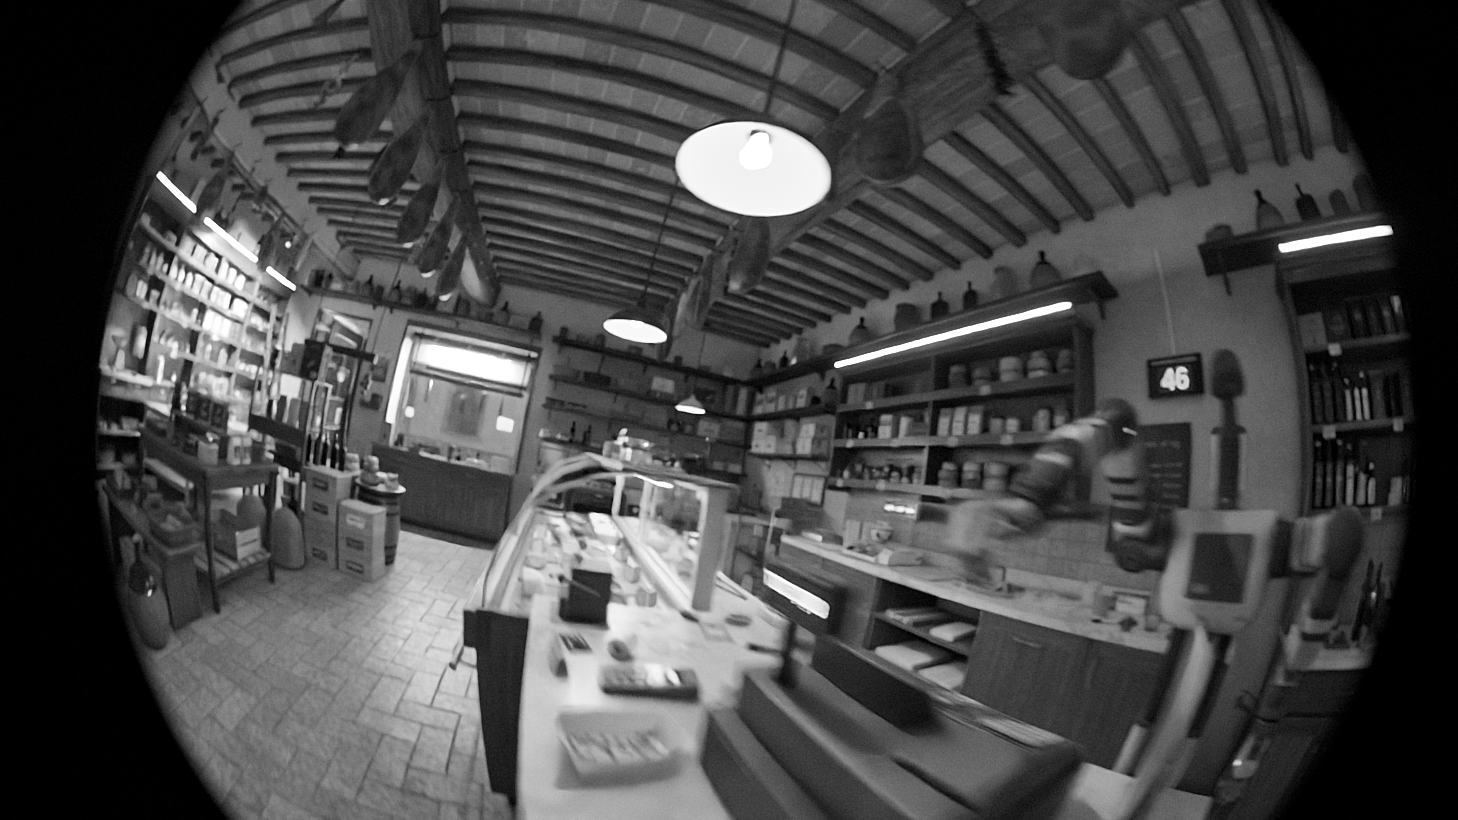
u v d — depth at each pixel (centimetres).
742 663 83.5
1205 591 40.3
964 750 26.7
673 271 389.9
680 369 551.6
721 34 136.0
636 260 374.0
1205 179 103.3
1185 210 123.7
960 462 266.8
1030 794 23.6
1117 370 171.2
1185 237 126.8
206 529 65.7
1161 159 118.0
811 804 27.9
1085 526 174.3
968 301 261.4
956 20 97.5
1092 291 173.8
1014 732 30.6
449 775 86.2
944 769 24.2
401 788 65.6
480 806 78.7
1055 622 129.8
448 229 213.9
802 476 446.3
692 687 62.8
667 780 39.8
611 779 37.3
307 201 214.3
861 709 37.2
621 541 244.9
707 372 556.6
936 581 208.7
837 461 367.4
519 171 241.9
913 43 120.2
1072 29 44.0
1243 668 64.1
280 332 313.3
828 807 26.3
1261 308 86.5
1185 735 15.9
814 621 38.6
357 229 291.5
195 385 117.1
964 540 35.5
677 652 83.5
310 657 96.7
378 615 172.4
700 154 89.3
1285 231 55.3
